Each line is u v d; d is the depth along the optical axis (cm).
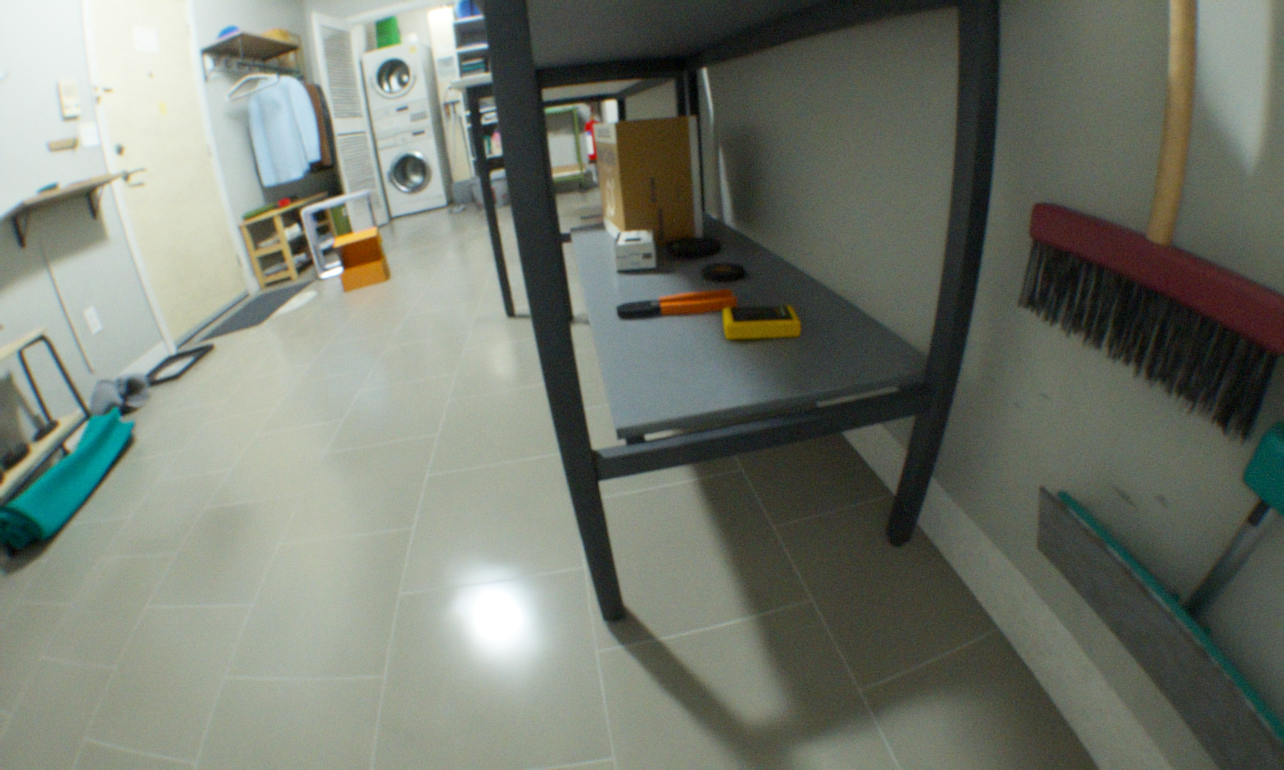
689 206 113.7
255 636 60.1
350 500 89.5
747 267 97.4
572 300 176.4
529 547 77.9
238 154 245.3
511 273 215.5
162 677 49.8
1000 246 49.1
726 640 61.1
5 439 81.9
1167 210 23.9
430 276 229.1
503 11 29.1
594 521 54.3
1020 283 47.2
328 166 309.2
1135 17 23.3
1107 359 37.2
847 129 74.0
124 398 136.9
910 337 70.7
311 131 257.3
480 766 46.8
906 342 65.0
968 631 56.1
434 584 71.4
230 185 239.0
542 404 116.3
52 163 99.3
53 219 104.8
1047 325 44.5
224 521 83.5
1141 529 34.1
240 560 74.2
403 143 423.3
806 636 60.1
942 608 60.1
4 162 74.0
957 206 46.1
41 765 27.8
